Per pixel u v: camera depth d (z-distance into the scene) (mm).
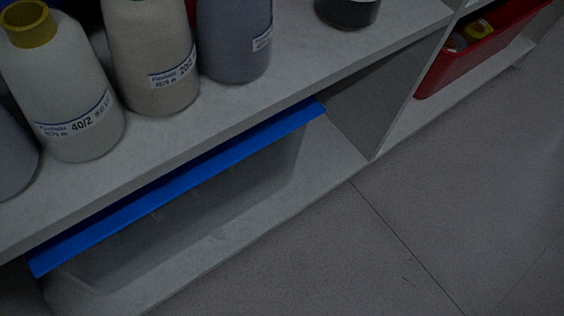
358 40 379
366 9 357
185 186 437
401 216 789
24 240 248
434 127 918
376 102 624
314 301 685
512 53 948
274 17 382
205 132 305
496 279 742
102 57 332
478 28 963
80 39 213
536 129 960
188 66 278
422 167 856
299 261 719
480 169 873
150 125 303
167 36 243
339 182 698
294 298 684
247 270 699
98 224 402
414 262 742
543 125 971
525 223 815
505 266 758
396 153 866
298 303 680
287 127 493
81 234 395
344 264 726
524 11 896
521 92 1023
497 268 754
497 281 740
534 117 981
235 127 317
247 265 704
